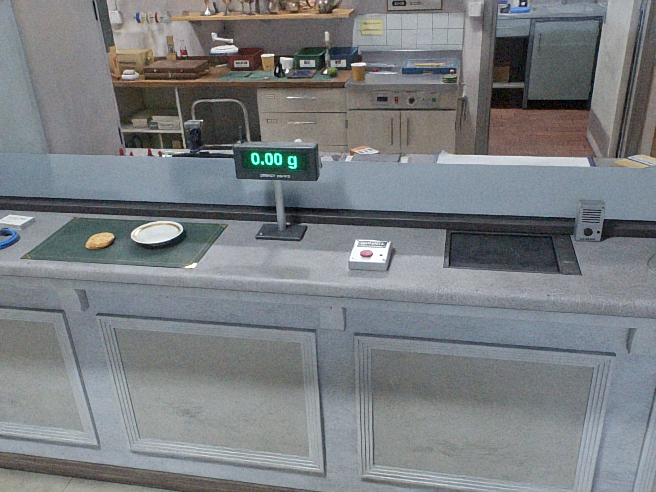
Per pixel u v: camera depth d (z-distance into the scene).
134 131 4.372
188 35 4.585
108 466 2.230
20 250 1.660
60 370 2.074
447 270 1.462
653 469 1.775
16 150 1.895
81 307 1.887
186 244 1.641
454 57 4.263
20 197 1.941
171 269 1.529
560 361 1.679
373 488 2.035
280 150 1.559
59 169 1.866
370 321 1.750
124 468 2.218
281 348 1.853
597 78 5.057
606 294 1.341
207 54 4.620
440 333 1.723
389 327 1.747
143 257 1.587
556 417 1.769
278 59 4.503
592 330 1.628
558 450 1.819
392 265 1.495
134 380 2.028
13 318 2.002
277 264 1.526
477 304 1.386
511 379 1.742
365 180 1.690
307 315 1.783
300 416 1.957
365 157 1.926
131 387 2.045
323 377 1.872
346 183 1.705
